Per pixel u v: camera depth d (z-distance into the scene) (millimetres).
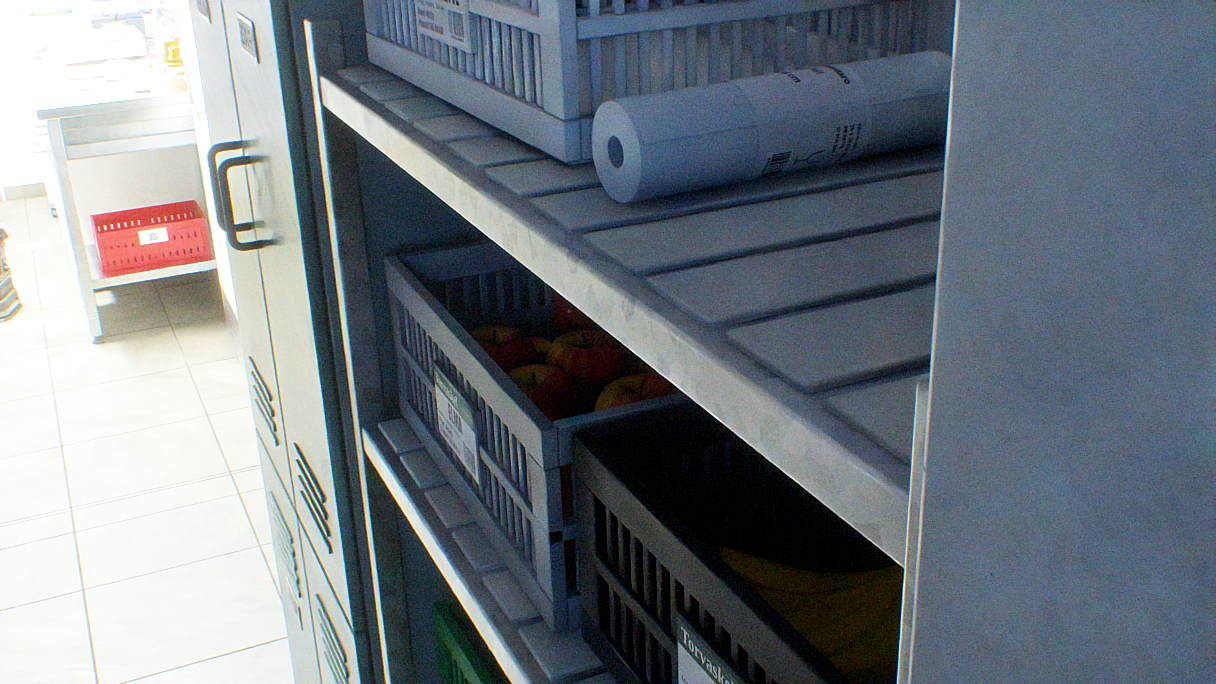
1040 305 234
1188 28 193
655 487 874
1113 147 211
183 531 3540
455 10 885
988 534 262
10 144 6599
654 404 874
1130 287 214
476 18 871
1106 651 236
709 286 586
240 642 3059
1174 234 203
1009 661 263
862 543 974
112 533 3544
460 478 1070
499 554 1000
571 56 754
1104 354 222
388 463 1167
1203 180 196
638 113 681
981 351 252
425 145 862
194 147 5285
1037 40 222
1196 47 193
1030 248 234
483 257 1210
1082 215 221
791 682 627
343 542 1370
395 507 1285
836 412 469
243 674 2945
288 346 1448
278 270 1407
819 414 471
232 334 4670
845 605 858
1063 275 228
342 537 1368
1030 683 258
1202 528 210
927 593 286
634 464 854
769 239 644
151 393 4392
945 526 275
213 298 5228
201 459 3931
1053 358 234
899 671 434
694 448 872
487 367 941
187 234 5166
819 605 861
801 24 824
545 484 860
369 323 1205
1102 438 227
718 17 790
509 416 904
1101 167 215
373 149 1230
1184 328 205
